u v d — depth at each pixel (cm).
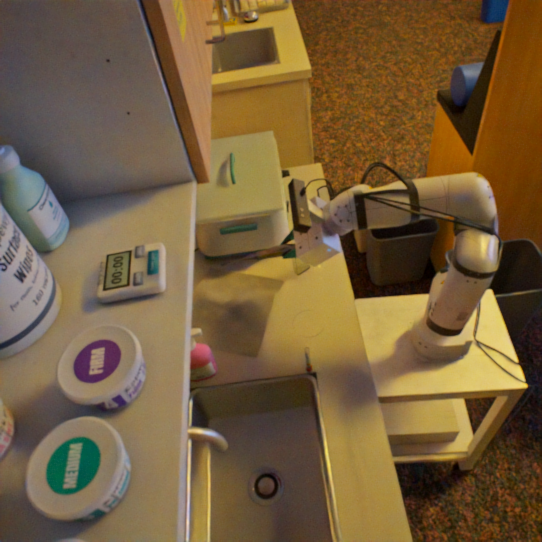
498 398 125.0
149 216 58.7
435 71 357.2
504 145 165.2
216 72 216.4
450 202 85.1
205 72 75.8
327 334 112.2
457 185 84.3
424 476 171.9
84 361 40.7
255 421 116.8
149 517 35.6
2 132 54.4
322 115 335.9
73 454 35.3
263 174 126.8
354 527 84.6
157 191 61.7
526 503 161.4
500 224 196.6
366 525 84.6
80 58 48.7
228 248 126.3
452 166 190.9
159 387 42.9
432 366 121.1
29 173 52.0
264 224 120.6
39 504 33.1
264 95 216.6
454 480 169.6
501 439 176.8
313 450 110.3
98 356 40.9
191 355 100.6
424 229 222.2
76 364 40.6
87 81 50.7
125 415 41.4
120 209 60.3
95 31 46.8
